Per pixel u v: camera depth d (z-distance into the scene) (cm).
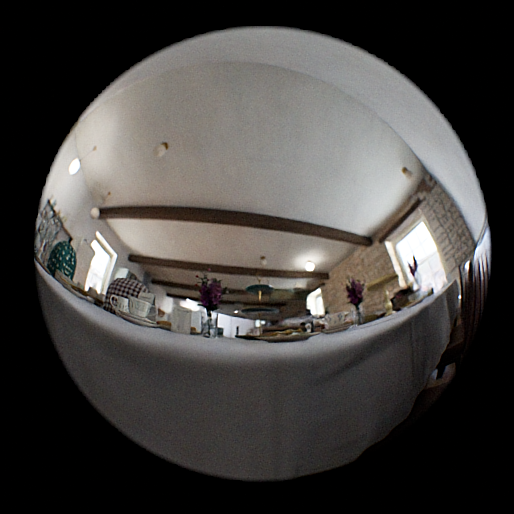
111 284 49.1
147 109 83.8
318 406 6.5
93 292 43.5
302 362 8.2
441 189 109.6
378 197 236.4
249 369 7.6
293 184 233.2
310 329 116.8
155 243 359.2
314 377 8.1
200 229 324.4
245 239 363.4
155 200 236.5
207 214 264.2
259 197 257.6
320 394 7.2
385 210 264.4
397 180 188.1
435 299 17.3
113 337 5.8
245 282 608.7
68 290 12.8
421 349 10.3
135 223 280.9
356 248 407.1
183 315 63.5
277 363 8.1
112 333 5.9
